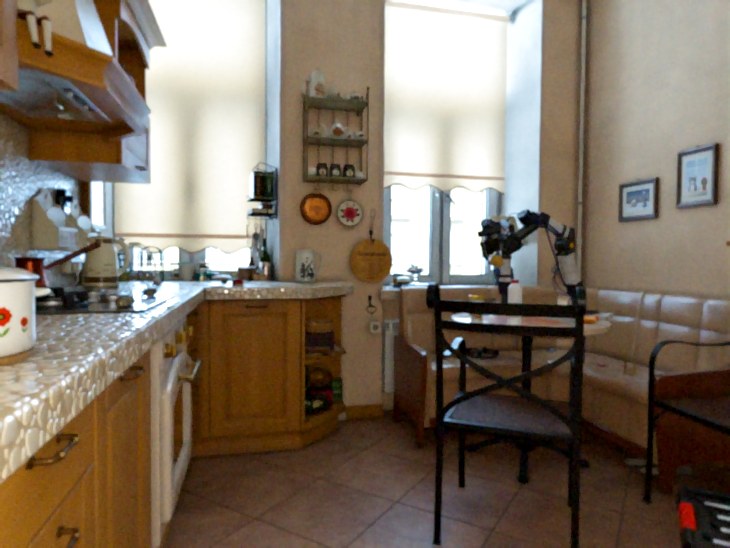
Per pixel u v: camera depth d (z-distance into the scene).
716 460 2.257
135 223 3.107
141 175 2.375
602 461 2.545
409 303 3.089
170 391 1.428
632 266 3.076
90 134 1.992
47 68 1.218
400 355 3.010
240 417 2.559
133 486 1.169
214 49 3.188
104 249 2.197
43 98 1.565
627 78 3.119
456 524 1.933
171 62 3.128
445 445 2.744
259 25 3.250
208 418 2.512
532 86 3.486
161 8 3.104
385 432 2.939
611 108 3.257
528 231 2.467
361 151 3.109
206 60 3.178
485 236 2.636
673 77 2.778
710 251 2.552
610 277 3.265
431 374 2.656
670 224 2.797
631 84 3.086
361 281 3.154
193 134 3.173
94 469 0.875
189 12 3.144
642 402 2.281
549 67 3.431
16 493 0.586
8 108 1.662
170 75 3.129
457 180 3.623
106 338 0.923
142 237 3.119
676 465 2.203
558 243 2.624
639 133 3.022
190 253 3.191
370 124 3.136
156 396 1.363
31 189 1.964
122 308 1.375
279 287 2.531
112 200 3.138
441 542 1.811
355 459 2.545
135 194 3.102
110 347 0.853
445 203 3.681
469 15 3.567
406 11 3.489
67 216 2.311
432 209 3.664
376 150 3.151
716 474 2.402
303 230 3.055
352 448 2.690
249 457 2.563
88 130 1.949
